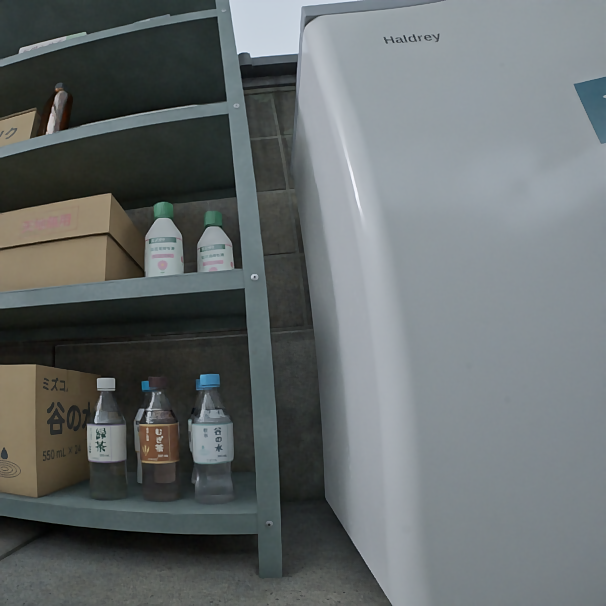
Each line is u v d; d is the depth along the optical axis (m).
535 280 0.328
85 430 0.744
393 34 0.438
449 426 0.310
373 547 0.354
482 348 0.322
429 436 0.311
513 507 0.281
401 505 0.305
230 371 0.935
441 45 0.421
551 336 0.312
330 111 0.439
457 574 0.275
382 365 0.351
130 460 0.914
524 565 0.270
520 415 0.300
